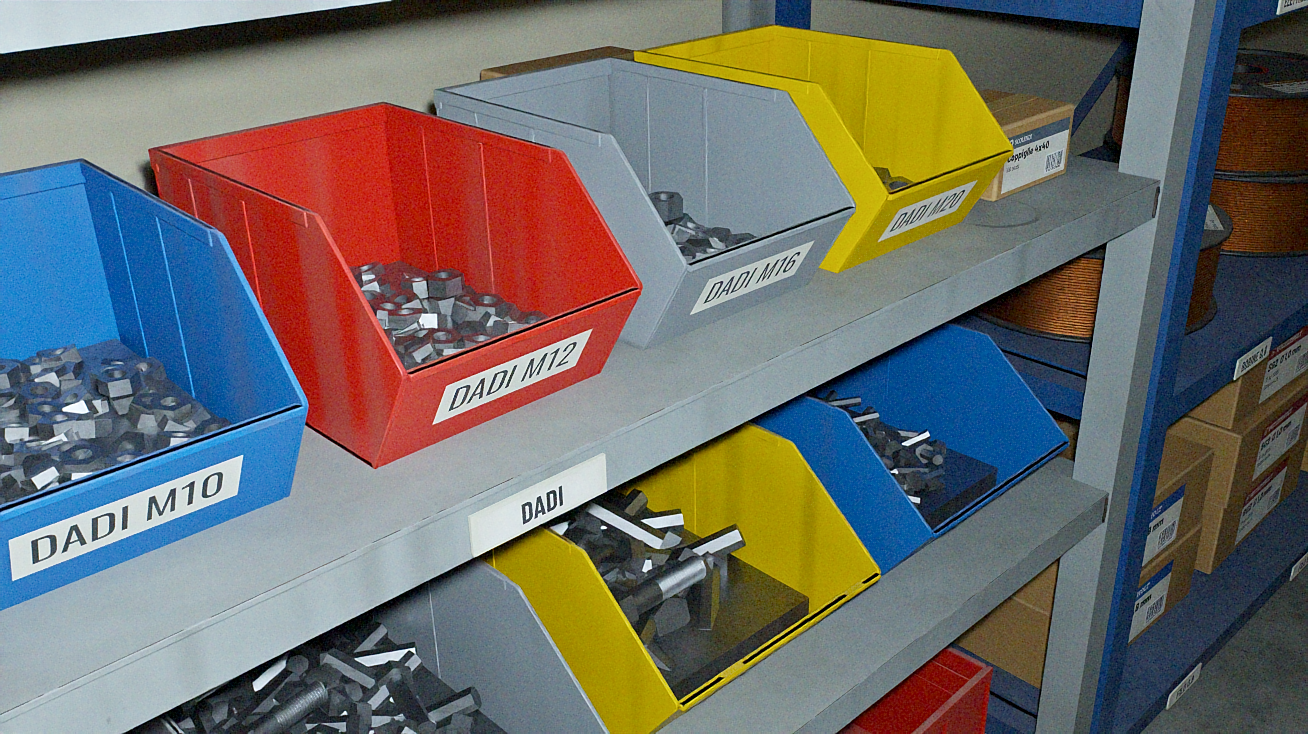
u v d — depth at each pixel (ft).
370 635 2.904
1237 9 3.253
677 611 2.993
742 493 3.190
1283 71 5.045
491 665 2.653
